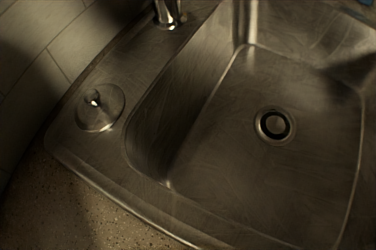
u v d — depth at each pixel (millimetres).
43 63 220
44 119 255
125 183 209
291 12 393
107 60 288
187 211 192
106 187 206
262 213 341
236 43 491
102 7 263
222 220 185
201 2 336
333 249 290
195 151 403
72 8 220
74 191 211
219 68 447
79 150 230
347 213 314
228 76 473
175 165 395
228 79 470
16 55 179
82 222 195
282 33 449
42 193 212
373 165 295
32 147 241
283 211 338
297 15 390
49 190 213
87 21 252
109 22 290
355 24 319
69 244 185
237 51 506
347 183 340
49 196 210
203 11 321
